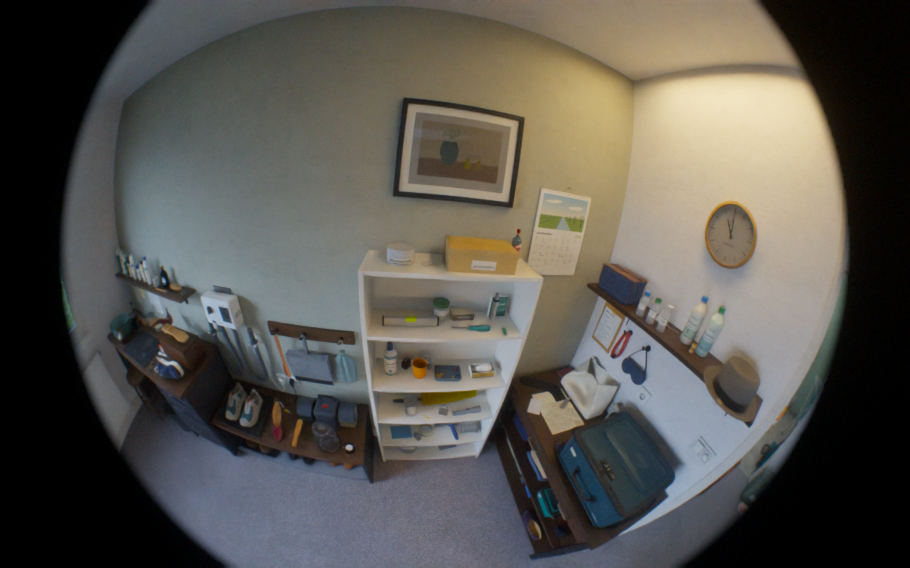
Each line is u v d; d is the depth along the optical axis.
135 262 0.675
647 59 0.663
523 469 0.986
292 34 0.625
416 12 0.703
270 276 0.958
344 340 1.102
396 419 1.090
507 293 1.164
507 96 0.893
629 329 1.038
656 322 0.793
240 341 1.029
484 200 0.998
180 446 0.470
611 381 1.069
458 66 0.823
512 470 1.159
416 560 0.504
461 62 0.818
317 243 0.957
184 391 0.564
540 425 0.982
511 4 0.617
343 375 1.120
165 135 0.563
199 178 0.728
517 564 0.464
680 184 0.767
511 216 1.065
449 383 1.071
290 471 0.897
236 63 0.592
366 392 1.265
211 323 0.914
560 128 0.970
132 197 0.555
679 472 0.398
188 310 0.899
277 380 1.151
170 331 0.684
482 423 1.325
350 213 0.946
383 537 0.639
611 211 1.150
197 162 0.699
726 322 0.495
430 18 0.724
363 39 0.714
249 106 0.699
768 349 0.256
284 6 0.490
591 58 0.866
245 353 1.058
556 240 1.128
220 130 0.691
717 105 0.464
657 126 0.849
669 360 0.743
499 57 0.829
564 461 0.717
